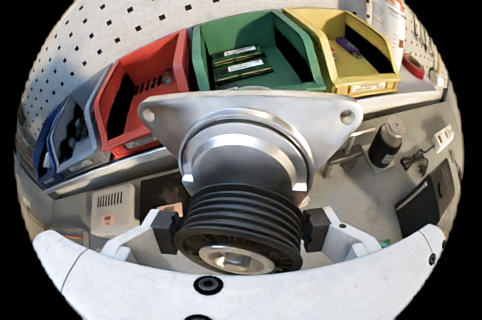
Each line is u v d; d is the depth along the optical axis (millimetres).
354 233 72
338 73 213
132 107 250
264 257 73
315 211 93
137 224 422
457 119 333
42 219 866
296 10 215
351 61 224
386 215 338
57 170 192
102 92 185
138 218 435
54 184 228
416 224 241
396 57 192
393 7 115
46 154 237
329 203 389
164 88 255
